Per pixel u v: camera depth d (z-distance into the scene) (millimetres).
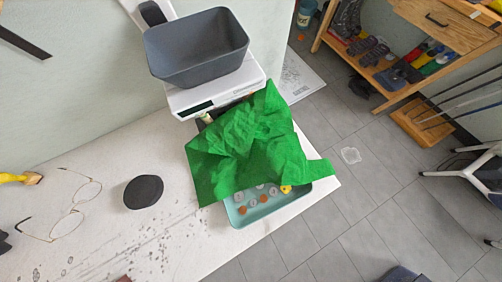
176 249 269
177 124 366
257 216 270
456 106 1069
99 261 267
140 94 320
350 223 1026
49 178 327
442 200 1058
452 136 1230
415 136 1210
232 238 272
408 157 1180
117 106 317
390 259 945
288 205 289
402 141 1230
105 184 318
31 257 273
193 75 186
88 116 303
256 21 313
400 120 1254
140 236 279
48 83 225
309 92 1442
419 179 1116
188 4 229
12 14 159
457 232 985
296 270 942
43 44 189
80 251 274
